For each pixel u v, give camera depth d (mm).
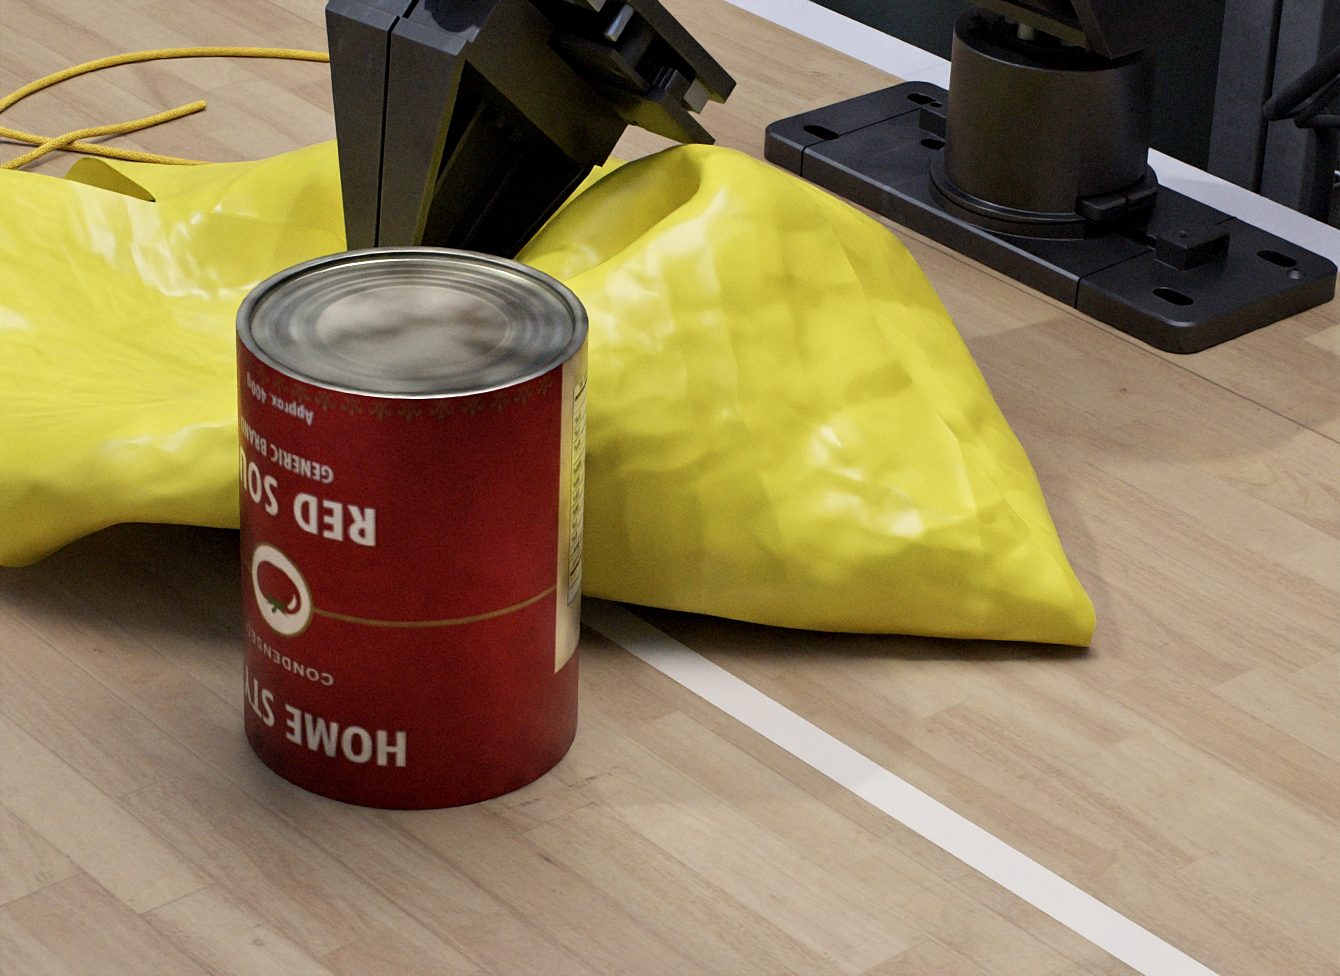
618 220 969
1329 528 1003
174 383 1004
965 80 1138
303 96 1250
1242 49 1768
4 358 993
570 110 968
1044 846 861
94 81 1256
